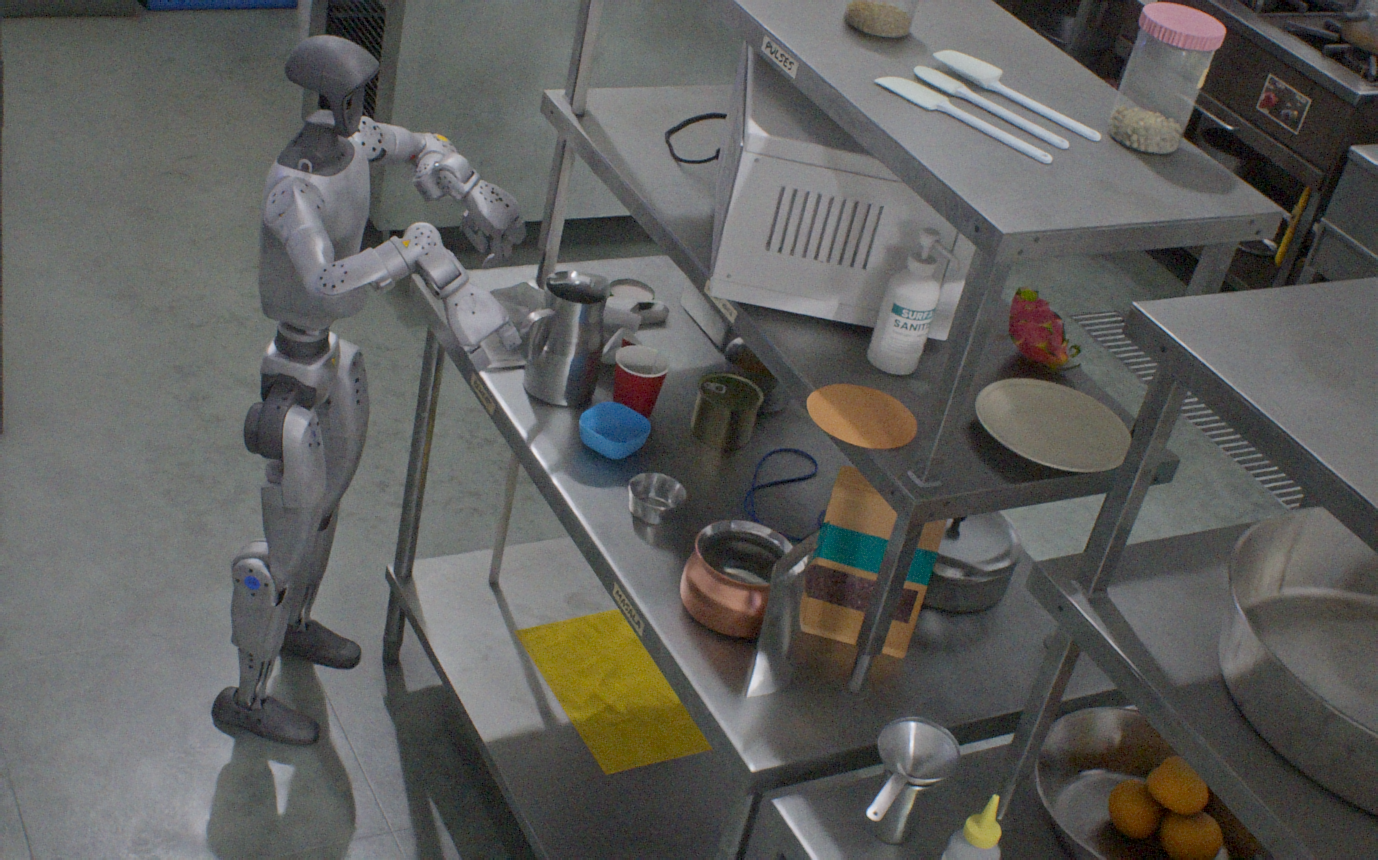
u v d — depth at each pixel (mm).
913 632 2680
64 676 3498
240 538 3928
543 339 2945
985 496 2367
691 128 3106
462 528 4098
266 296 3041
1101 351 5333
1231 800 1967
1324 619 2223
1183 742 2022
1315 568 2249
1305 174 5095
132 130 5349
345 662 3658
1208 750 1991
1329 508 1808
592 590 3650
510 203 3131
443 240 5154
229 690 3469
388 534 4032
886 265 2572
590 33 2990
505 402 2976
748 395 2984
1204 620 2178
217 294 4706
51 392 4231
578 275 2986
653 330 3251
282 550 3227
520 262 5132
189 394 4325
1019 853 2347
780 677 2501
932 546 2557
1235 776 1958
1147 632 2138
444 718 3595
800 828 2311
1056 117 2400
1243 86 5267
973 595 2721
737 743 2418
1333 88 4967
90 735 3387
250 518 3990
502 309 2809
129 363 4383
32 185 4985
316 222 2837
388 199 4811
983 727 2562
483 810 3415
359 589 3863
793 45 2458
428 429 3393
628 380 2955
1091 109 2467
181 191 5108
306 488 3141
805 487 2936
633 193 2879
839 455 3031
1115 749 2502
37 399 4200
